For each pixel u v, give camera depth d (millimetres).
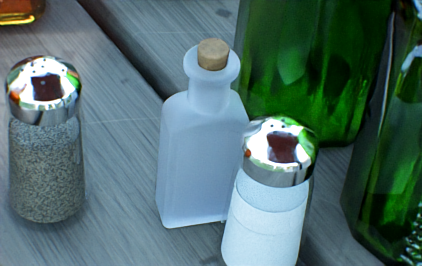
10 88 455
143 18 623
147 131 559
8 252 495
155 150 550
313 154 445
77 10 623
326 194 539
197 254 504
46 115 455
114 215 517
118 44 633
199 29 621
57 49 597
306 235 524
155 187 532
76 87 460
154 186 532
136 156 545
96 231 509
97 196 524
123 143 551
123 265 496
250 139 445
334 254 513
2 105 563
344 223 526
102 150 546
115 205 521
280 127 444
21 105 453
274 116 450
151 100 575
